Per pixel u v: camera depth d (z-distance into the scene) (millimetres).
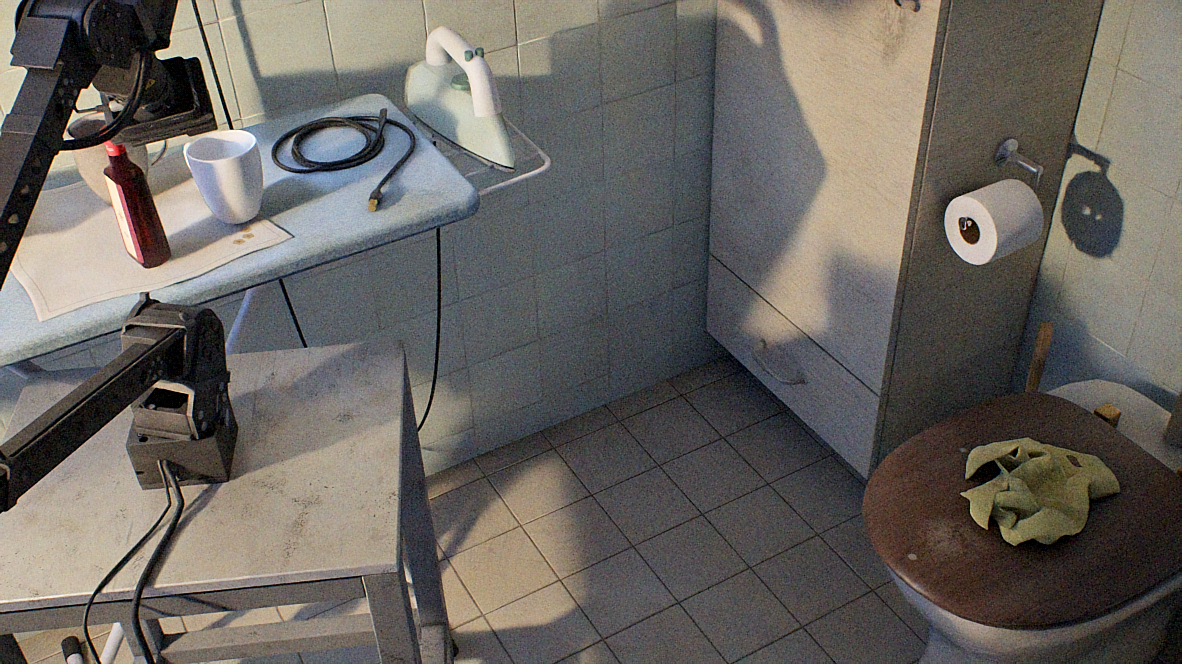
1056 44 1798
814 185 2026
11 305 1400
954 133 1788
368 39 1820
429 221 1534
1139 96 1803
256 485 1343
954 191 1862
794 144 2037
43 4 1065
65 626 1259
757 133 2125
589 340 2400
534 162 2098
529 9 1932
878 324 1997
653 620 2081
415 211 1532
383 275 2064
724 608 2097
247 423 1424
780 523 2247
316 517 1302
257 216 1533
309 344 2063
